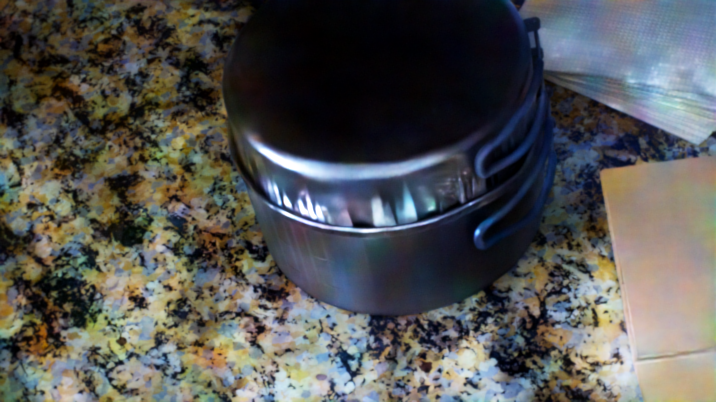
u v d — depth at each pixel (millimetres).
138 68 906
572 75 831
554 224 792
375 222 717
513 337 753
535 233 784
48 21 943
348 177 698
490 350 750
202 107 878
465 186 714
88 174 859
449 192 712
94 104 892
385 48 740
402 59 733
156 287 803
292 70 739
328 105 722
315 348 765
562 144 824
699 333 665
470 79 719
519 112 709
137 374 770
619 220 711
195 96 884
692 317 671
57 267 820
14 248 833
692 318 671
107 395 765
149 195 843
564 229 789
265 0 926
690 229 702
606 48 835
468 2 751
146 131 873
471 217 727
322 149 705
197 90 887
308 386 752
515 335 753
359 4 761
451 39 737
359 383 749
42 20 944
